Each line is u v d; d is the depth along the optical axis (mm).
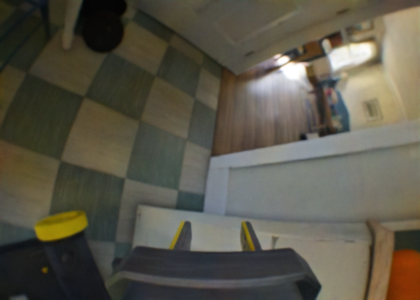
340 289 176
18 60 408
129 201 742
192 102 1120
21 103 435
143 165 825
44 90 510
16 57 399
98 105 694
